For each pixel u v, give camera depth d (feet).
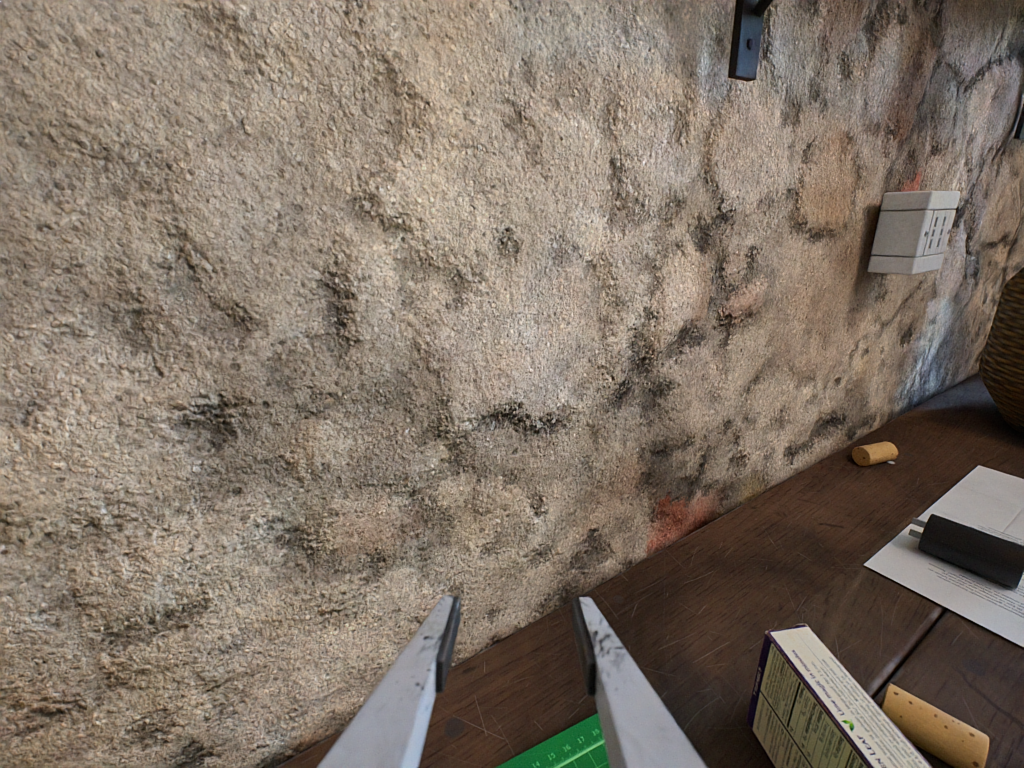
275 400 0.760
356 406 0.837
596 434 1.202
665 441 1.362
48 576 0.646
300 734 0.955
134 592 0.713
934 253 1.637
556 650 1.098
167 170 0.610
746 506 1.616
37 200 0.556
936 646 1.085
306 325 0.756
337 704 0.983
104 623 0.704
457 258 0.866
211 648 0.802
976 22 1.729
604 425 1.208
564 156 0.923
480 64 0.788
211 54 0.600
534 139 0.880
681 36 1.017
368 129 0.733
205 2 0.580
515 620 1.218
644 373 1.270
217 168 0.640
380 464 0.895
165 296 0.654
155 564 0.716
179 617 0.758
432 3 0.720
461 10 0.751
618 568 1.387
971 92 1.897
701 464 1.528
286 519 0.832
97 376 0.628
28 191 0.550
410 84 0.738
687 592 1.256
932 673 1.023
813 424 1.893
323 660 0.927
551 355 1.058
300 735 0.956
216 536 0.764
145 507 0.690
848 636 1.116
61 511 0.635
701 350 1.355
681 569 1.338
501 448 1.044
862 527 1.495
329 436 0.826
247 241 0.680
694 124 1.096
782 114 1.274
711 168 1.178
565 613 1.200
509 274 0.926
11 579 0.623
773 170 1.289
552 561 1.224
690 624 1.159
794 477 1.784
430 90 0.756
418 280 0.846
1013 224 2.580
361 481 0.887
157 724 0.784
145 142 0.589
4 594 0.625
